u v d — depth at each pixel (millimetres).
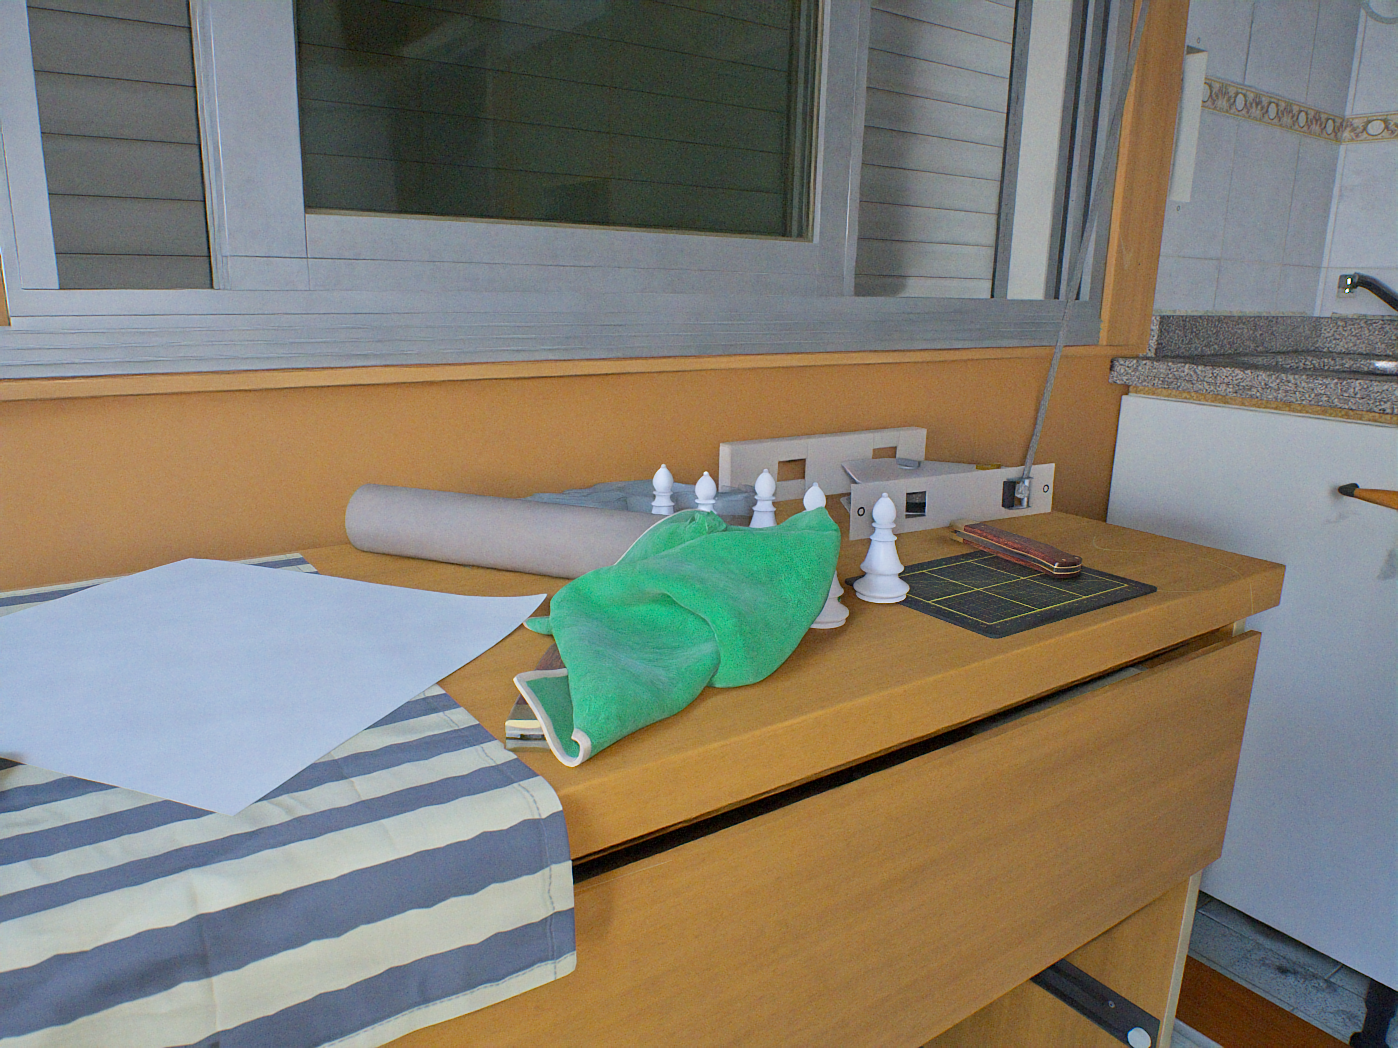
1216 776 759
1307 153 1526
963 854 575
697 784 434
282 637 546
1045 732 598
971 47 1268
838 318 1020
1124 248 1271
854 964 536
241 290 688
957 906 583
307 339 720
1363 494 1081
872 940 541
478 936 367
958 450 1183
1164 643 656
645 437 918
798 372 1010
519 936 377
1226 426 1236
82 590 616
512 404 833
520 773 402
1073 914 671
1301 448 1164
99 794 378
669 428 931
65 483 654
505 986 378
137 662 505
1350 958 1185
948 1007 603
